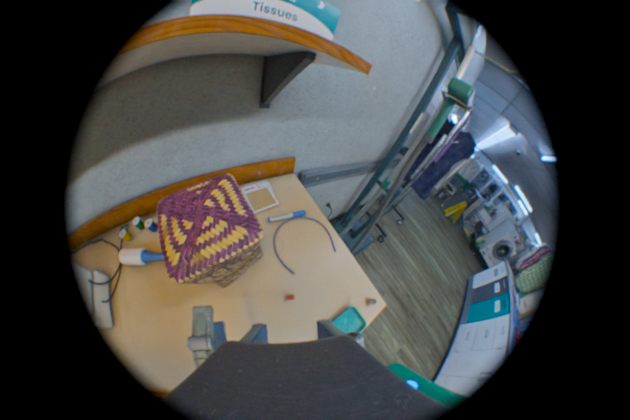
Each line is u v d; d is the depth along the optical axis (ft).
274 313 0.867
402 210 6.926
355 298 1.079
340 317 0.932
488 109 2.630
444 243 6.272
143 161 0.661
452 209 8.142
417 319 3.255
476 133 6.989
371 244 4.944
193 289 0.770
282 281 1.046
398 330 2.979
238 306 0.822
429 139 1.031
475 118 4.790
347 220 5.345
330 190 3.143
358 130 1.977
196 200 0.616
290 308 0.921
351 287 1.142
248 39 0.270
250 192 1.501
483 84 1.635
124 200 0.668
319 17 0.304
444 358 2.014
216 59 0.519
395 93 1.595
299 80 0.984
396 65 1.138
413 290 4.007
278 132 1.363
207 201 0.637
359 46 0.831
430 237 6.206
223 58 0.541
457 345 2.005
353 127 1.869
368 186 3.638
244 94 0.864
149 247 0.779
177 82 0.474
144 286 0.569
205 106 0.754
